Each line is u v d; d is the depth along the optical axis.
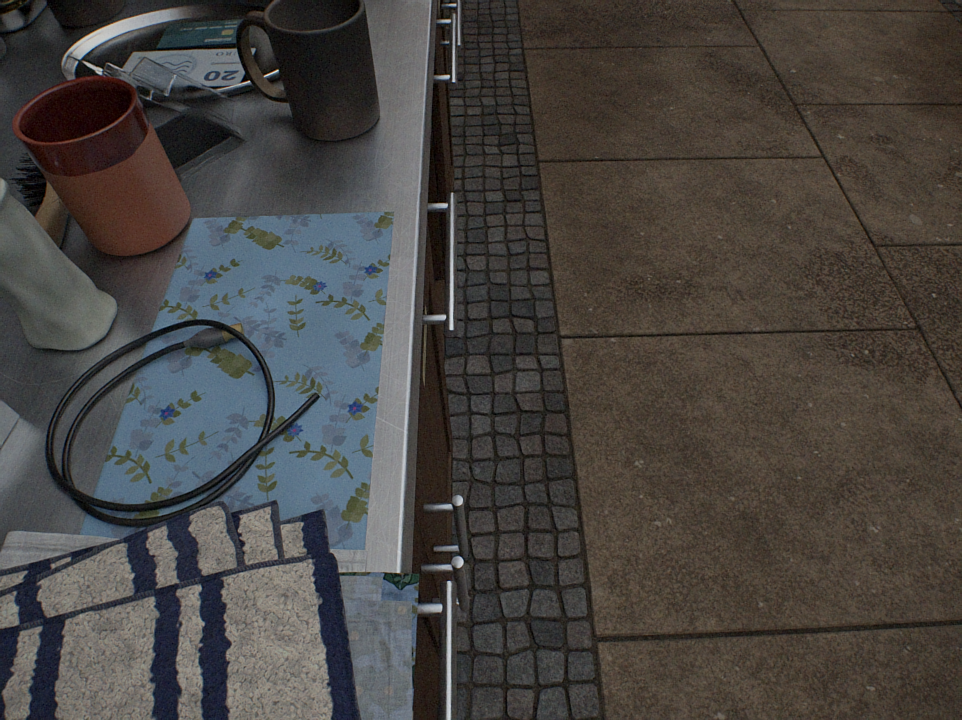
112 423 0.375
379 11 0.679
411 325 0.417
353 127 0.531
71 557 0.312
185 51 0.626
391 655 0.295
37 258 0.359
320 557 0.310
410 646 0.299
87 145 0.379
